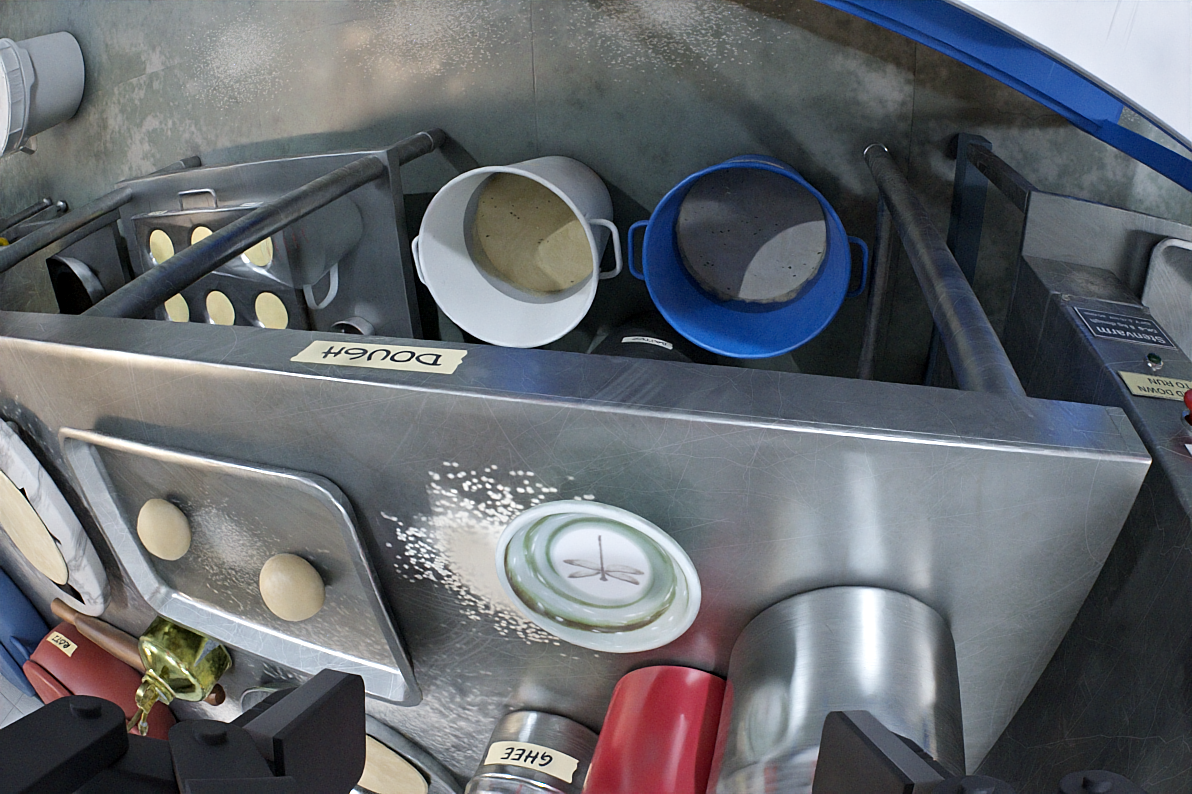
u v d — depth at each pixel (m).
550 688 0.406
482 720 0.451
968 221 0.900
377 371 0.321
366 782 0.579
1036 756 0.418
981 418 0.273
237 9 1.072
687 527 0.312
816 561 0.306
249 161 1.009
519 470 0.318
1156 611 0.305
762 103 0.994
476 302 1.065
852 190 1.029
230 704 0.595
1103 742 0.323
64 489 0.480
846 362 1.180
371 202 0.985
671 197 0.859
